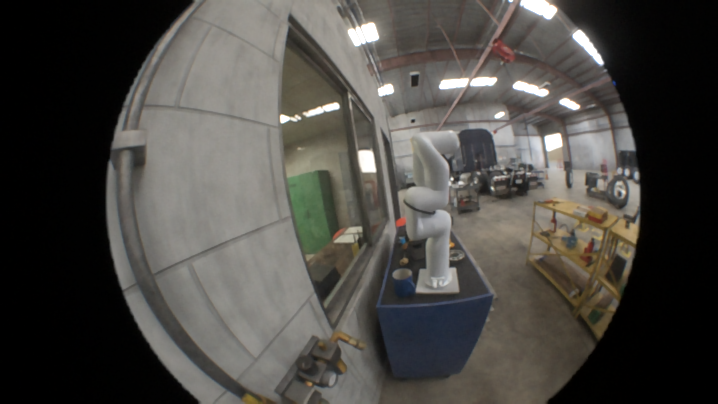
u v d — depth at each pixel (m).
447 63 6.554
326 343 0.268
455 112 13.629
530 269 1.363
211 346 0.070
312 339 0.272
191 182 0.118
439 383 0.562
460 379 0.532
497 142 13.056
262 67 0.220
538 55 3.207
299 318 0.270
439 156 0.459
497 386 0.305
